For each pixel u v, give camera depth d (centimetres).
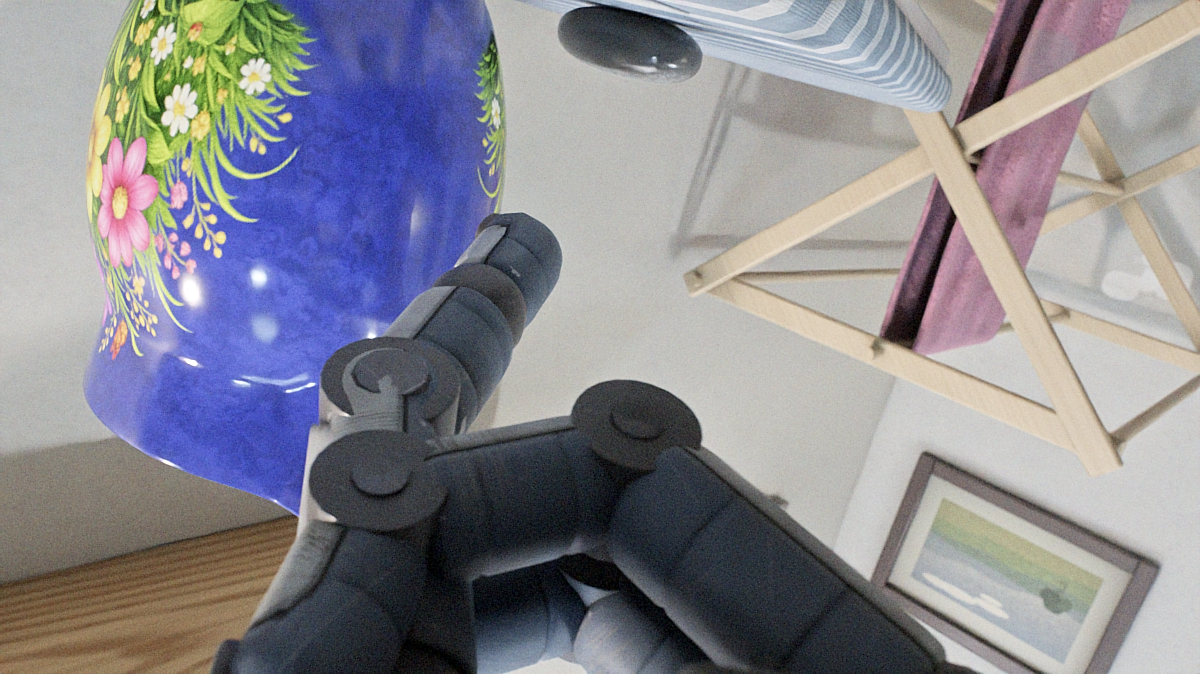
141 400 21.6
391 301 21.1
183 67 19.1
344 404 13.0
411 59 19.9
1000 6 74.3
